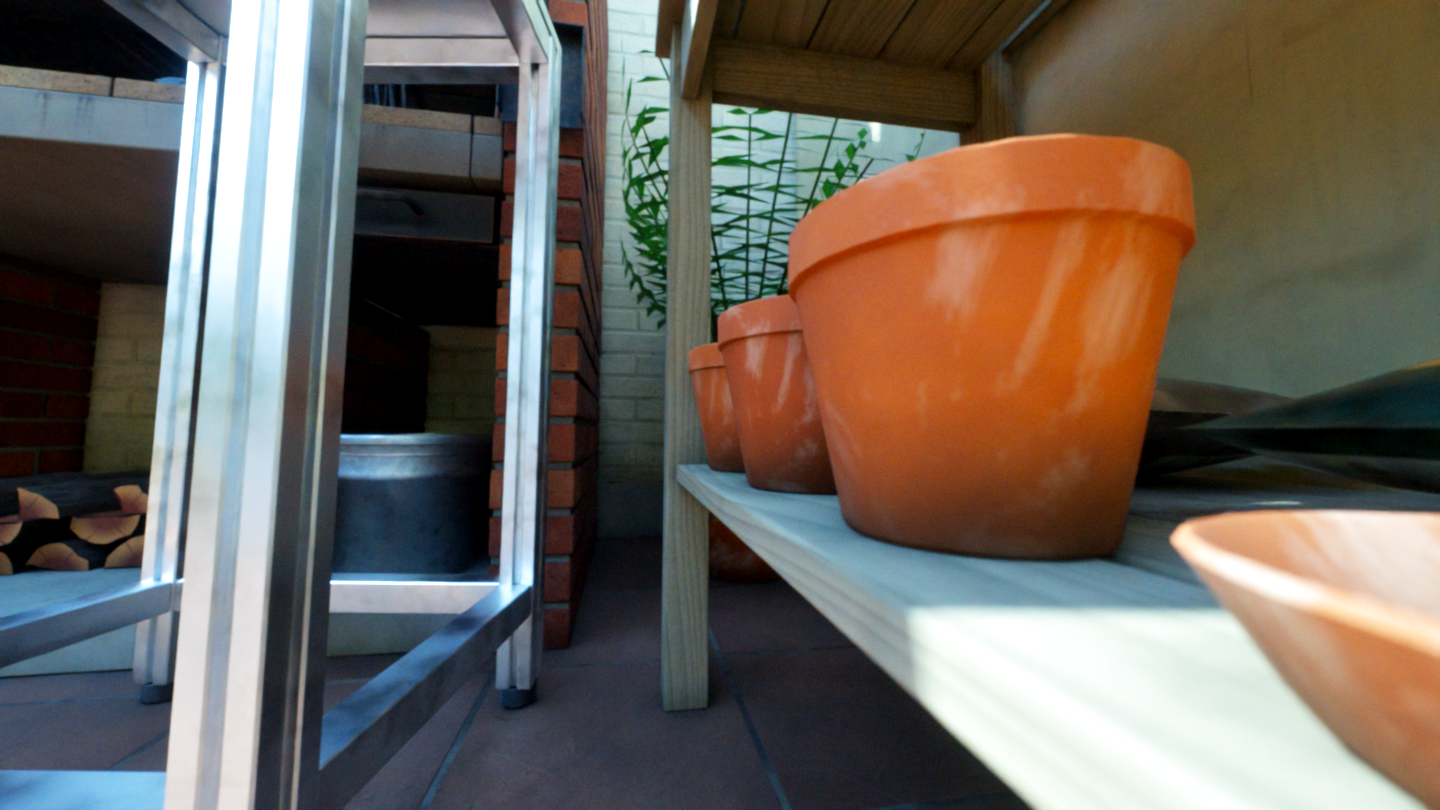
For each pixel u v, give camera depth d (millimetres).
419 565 776
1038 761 74
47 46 872
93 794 236
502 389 717
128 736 501
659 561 1188
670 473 570
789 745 494
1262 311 431
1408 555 92
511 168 743
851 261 163
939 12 596
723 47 634
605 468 1463
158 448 577
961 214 138
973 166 137
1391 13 362
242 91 240
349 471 746
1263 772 56
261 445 227
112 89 667
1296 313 409
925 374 150
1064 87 632
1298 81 411
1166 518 229
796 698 581
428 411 1393
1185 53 495
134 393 1278
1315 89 401
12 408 1099
